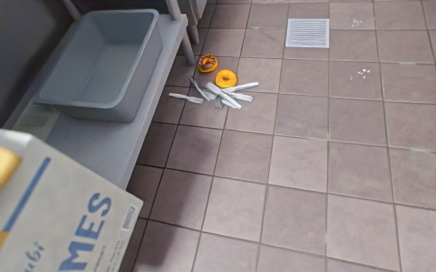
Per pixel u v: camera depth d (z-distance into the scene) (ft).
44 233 1.267
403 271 2.354
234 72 3.869
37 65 3.455
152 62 2.886
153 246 2.852
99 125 2.721
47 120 2.888
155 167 3.334
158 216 3.008
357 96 3.316
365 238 2.532
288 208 2.800
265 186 2.962
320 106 3.340
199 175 3.171
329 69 3.605
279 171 3.018
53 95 2.644
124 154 2.491
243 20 4.405
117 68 3.079
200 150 3.337
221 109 3.589
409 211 2.582
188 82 3.934
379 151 2.924
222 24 4.446
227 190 3.018
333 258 2.504
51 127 2.826
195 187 3.104
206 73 3.955
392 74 3.381
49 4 3.528
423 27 3.666
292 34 4.043
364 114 3.179
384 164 2.844
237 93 3.671
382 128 3.052
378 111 3.167
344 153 2.984
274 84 3.635
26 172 1.132
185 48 3.738
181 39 3.339
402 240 2.472
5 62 3.056
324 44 3.843
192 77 3.975
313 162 2.999
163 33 3.270
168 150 3.419
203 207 2.970
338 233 2.595
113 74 3.040
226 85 3.625
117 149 2.534
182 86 3.922
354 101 3.291
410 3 3.927
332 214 2.691
